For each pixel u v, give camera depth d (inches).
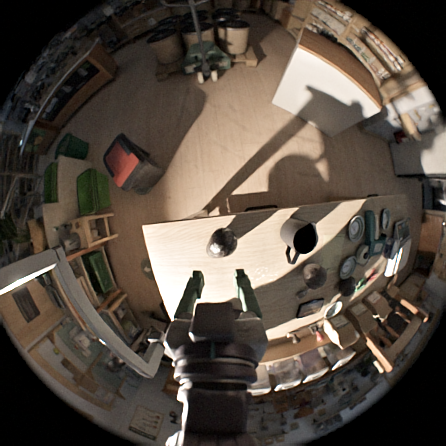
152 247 15.84
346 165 44.30
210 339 2.84
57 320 19.08
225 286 15.93
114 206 51.90
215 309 3.77
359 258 13.44
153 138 47.68
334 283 15.26
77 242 33.55
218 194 49.08
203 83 43.59
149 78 43.55
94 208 40.29
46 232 23.99
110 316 39.63
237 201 49.02
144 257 53.71
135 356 5.01
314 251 14.87
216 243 12.35
